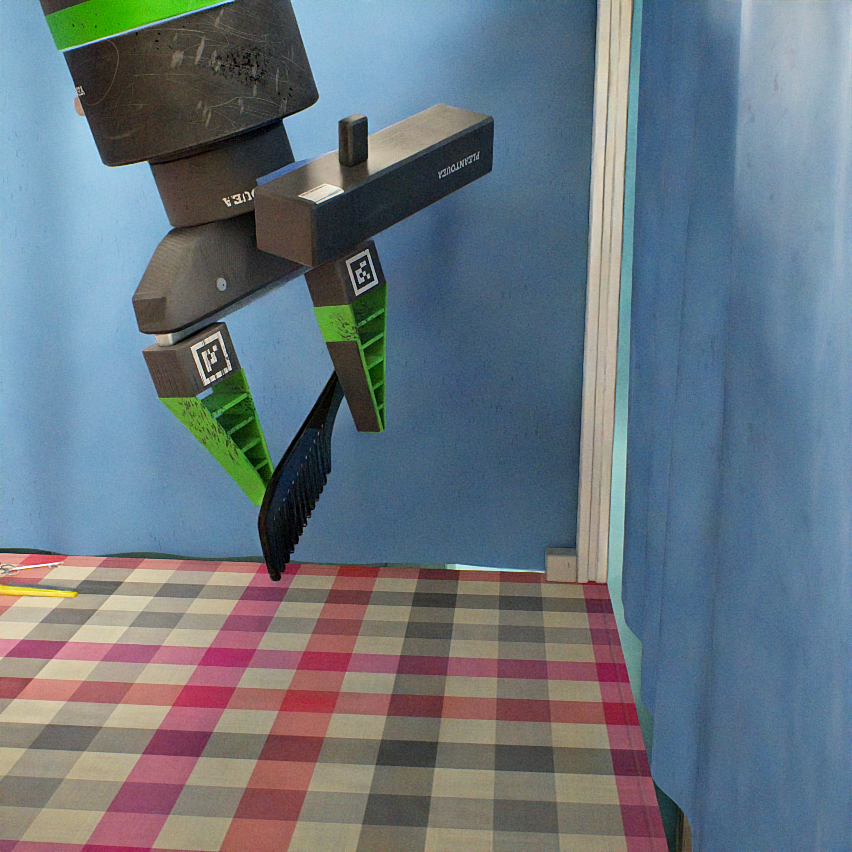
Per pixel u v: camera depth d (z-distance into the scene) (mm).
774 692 558
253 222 566
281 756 870
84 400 1277
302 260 480
